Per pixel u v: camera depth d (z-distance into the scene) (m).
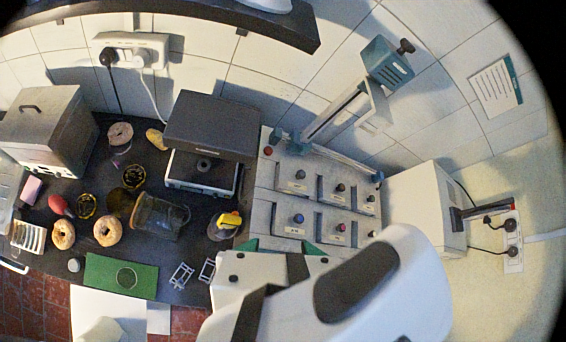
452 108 0.355
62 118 0.315
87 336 0.423
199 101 0.424
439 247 0.447
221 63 0.407
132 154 0.579
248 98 0.526
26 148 0.284
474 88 0.252
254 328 0.059
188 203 0.618
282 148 0.558
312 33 0.196
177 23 0.286
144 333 0.651
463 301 0.511
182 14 0.160
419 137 0.527
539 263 0.213
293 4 0.210
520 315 0.242
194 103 0.419
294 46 0.207
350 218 0.564
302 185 0.524
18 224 0.371
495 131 0.328
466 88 0.270
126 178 0.549
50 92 0.294
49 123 0.293
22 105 0.235
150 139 0.584
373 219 0.638
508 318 0.290
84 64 0.336
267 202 0.513
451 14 0.128
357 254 0.065
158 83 0.464
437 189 0.473
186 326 1.292
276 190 0.532
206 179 0.585
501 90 0.195
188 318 1.309
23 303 0.825
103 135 0.549
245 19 0.173
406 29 0.219
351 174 0.637
